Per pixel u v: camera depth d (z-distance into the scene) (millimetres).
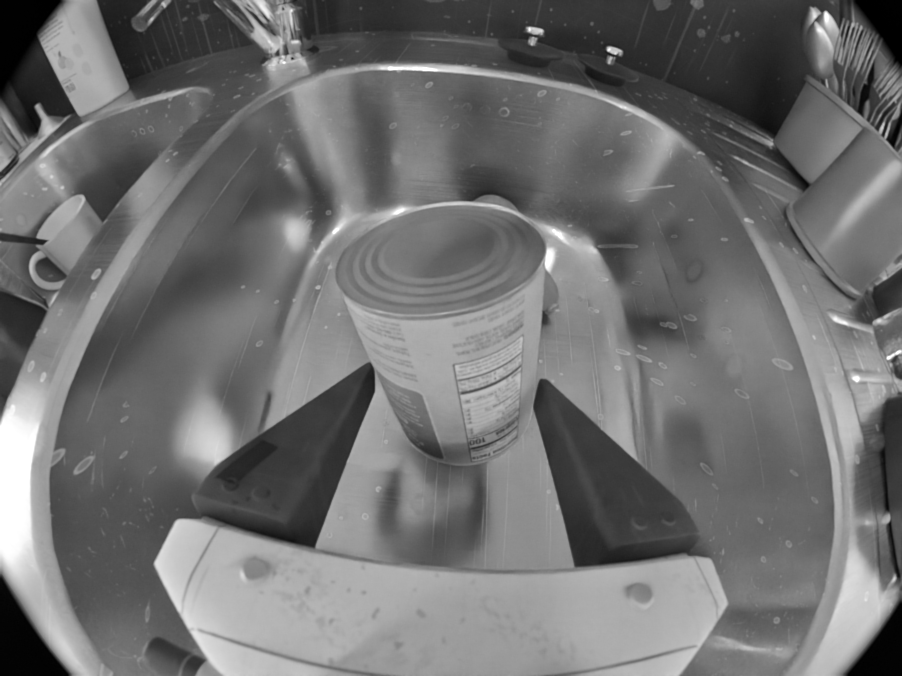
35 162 171
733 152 223
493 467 229
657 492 80
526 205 327
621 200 277
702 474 170
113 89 211
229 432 191
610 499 79
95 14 132
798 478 103
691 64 256
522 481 225
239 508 63
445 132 268
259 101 180
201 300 163
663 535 66
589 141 258
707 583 51
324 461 89
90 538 68
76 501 69
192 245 151
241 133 172
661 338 238
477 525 208
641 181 252
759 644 67
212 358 176
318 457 87
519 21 257
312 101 215
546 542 204
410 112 252
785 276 135
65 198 229
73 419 79
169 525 116
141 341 120
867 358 121
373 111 248
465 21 262
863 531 66
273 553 53
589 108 233
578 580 54
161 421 132
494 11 250
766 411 133
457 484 221
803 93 192
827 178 138
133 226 114
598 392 263
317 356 258
